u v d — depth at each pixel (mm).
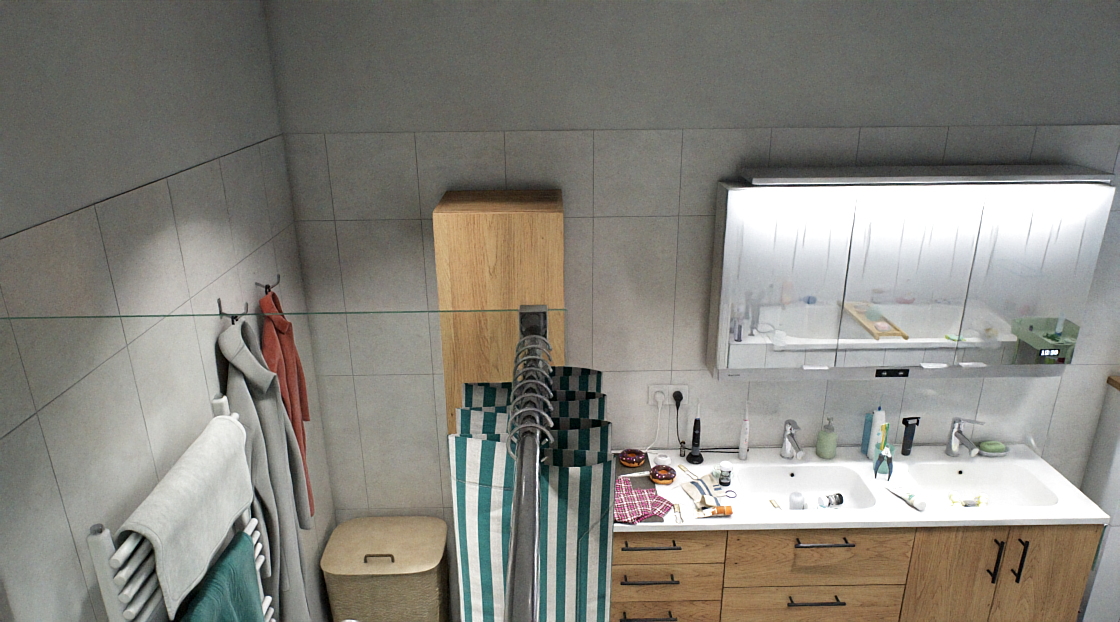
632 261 2715
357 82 2486
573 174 2600
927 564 2618
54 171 1365
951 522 2542
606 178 2607
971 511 2582
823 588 2649
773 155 2587
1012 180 2409
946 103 2536
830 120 2551
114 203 1545
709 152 2580
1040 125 2563
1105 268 2750
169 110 1783
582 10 2416
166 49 1773
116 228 1551
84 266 1443
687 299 2771
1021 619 2711
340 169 2583
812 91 2516
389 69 2473
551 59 2468
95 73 1493
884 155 2592
